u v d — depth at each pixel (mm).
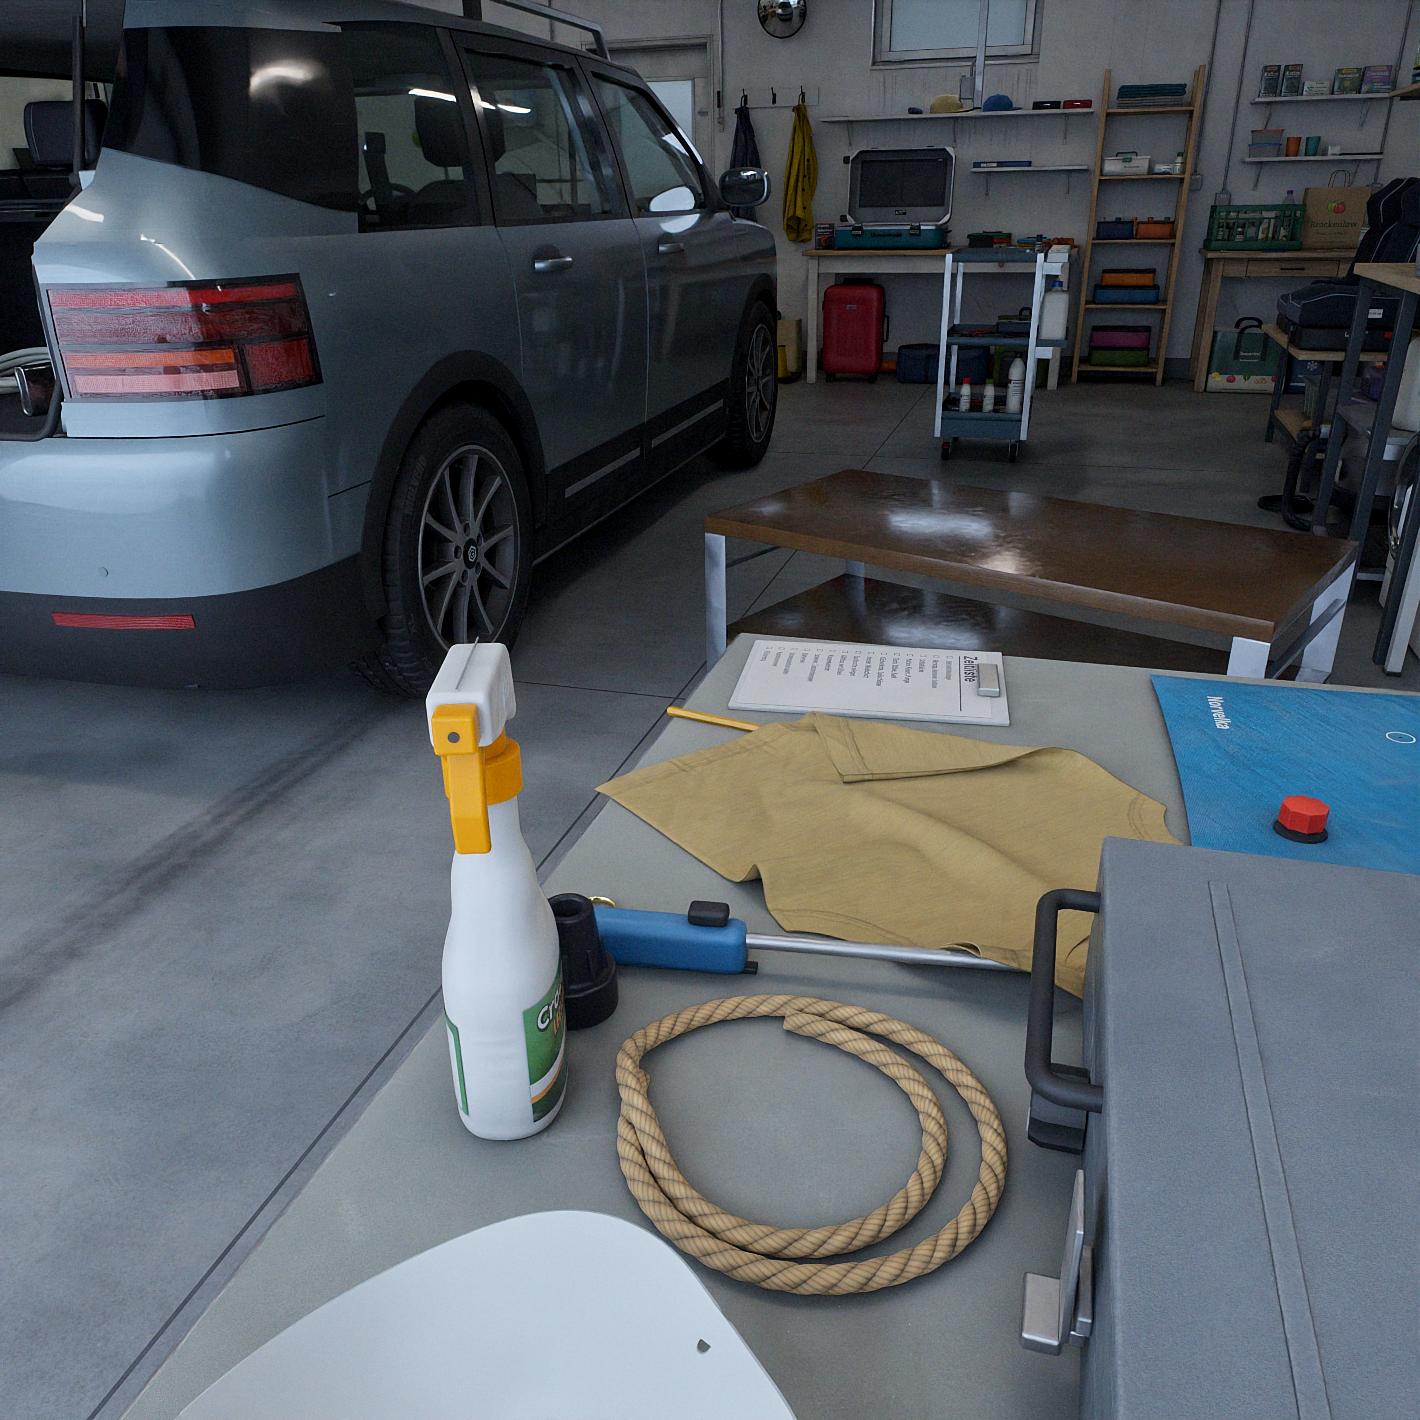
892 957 626
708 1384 358
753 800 829
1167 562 2227
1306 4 6437
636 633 3212
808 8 7145
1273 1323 332
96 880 2081
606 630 3239
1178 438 5582
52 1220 1384
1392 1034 444
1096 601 2095
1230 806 791
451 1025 514
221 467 1963
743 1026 607
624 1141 521
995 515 2570
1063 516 2553
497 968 500
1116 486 4704
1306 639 2180
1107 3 6698
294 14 2160
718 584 2649
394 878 2071
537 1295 364
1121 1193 376
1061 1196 501
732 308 4503
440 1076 576
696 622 3287
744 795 836
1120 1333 330
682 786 850
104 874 2099
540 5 3385
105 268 1844
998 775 858
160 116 1894
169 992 1782
